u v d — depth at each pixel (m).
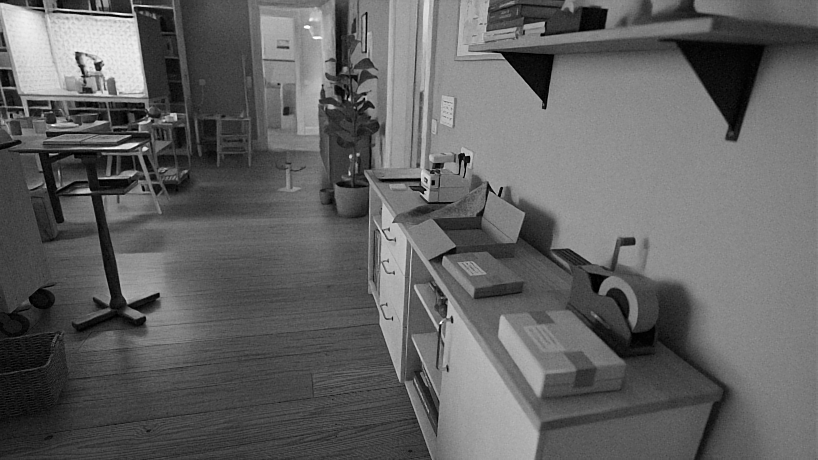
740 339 0.836
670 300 0.991
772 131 0.765
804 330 0.729
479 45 1.359
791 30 0.645
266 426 1.740
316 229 3.874
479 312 1.079
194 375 2.003
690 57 0.753
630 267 1.107
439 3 2.422
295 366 2.095
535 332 0.895
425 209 1.794
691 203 0.928
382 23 3.926
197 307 2.558
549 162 1.439
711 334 0.895
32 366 1.928
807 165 0.715
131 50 6.008
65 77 5.603
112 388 1.901
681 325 0.965
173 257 3.192
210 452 1.612
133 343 2.208
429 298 1.630
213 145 7.127
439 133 2.516
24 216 2.270
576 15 0.915
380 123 4.212
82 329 2.294
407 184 2.266
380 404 1.882
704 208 0.899
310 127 9.137
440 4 2.407
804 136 0.717
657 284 1.025
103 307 2.513
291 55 12.354
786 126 0.743
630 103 1.083
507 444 0.898
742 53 0.776
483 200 1.660
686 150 0.934
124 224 3.780
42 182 4.902
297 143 8.133
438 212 1.762
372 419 1.800
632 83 1.074
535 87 1.421
